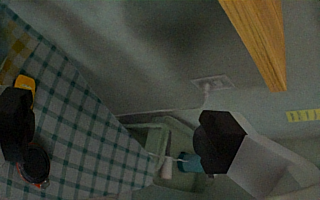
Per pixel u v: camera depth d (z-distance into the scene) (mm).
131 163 594
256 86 692
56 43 578
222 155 72
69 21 482
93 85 844
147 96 870
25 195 285
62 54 418
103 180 495
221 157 72
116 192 527
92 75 762
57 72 405
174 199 1271
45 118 370
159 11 450
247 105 824
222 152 71
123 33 527
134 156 609
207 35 509
